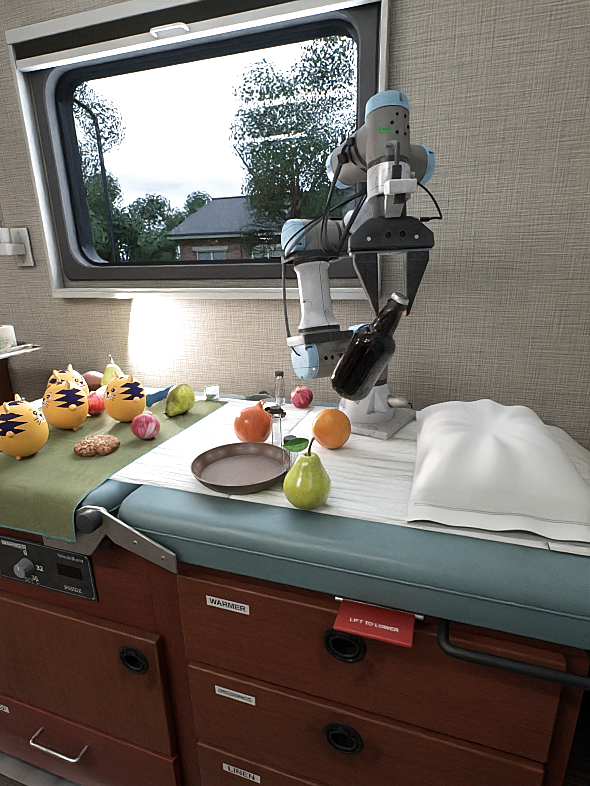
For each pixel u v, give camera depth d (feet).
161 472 2.628
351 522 2.101
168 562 2.201
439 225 3.474
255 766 2.613
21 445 2.747
